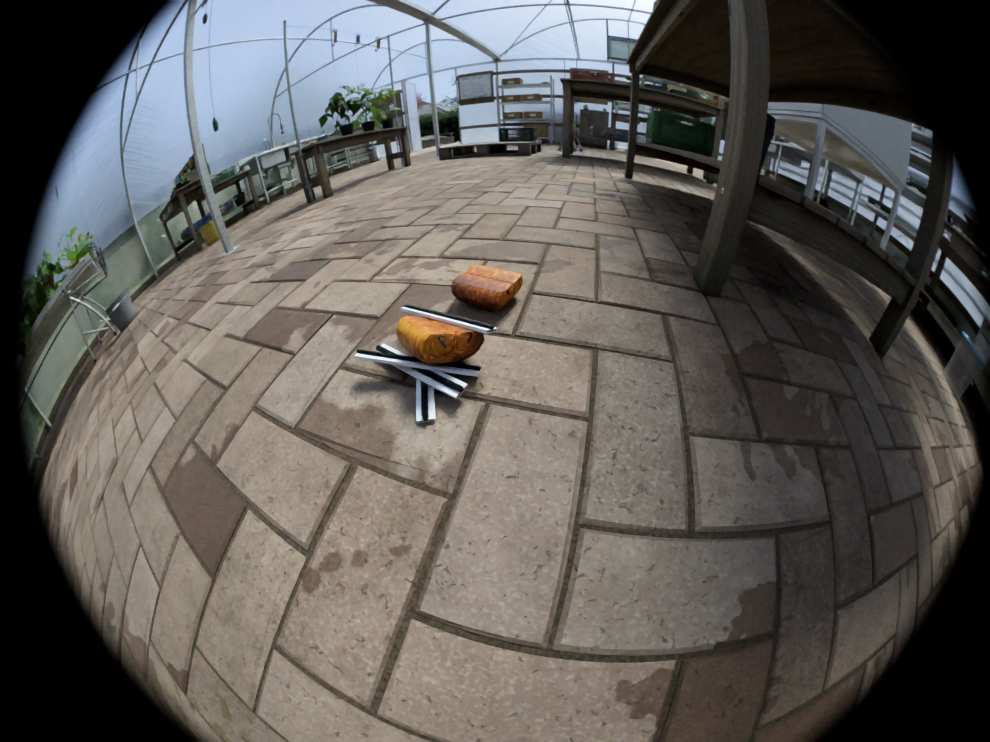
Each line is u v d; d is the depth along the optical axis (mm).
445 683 113
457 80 4178
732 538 174
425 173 1732
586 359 342
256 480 223
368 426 282
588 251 569
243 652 82
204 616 88
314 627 130
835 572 97
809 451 209
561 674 118
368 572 176
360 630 137
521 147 2323
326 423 283
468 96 4386
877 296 598
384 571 178
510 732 80
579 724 81
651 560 176
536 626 149
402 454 259
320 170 1464
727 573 151
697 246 630
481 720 89
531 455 256
